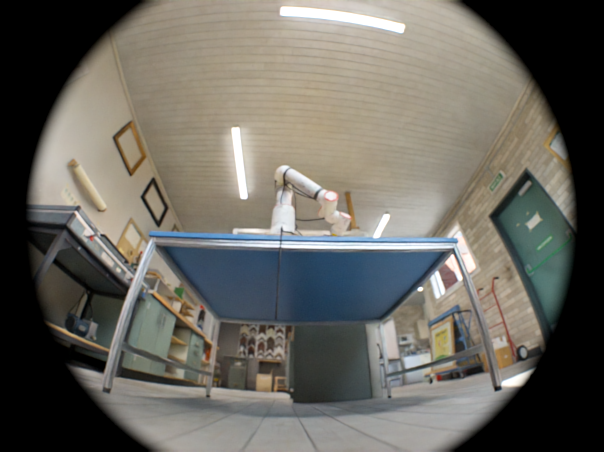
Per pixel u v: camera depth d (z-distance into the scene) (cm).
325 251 102.8
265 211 383.3
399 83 219.4
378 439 36.6
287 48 195.6
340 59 203.9
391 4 155.4
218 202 366.3
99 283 161.8
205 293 152.7
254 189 345.4
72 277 149.1
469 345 265.0
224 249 108.0
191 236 100.7
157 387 147.1
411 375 556.7
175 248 108.4
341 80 221.7
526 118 200.9
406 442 30.8
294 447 34.5
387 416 65.7
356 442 36.3
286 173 141.8
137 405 51.8
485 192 289.5
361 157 300.0
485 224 288.8
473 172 308.4
